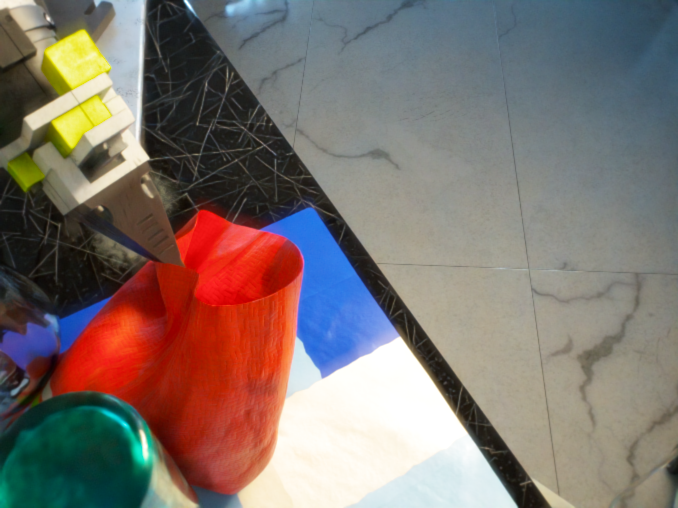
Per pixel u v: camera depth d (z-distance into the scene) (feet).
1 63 0.964
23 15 1.010
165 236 1.132
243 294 1.089
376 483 1.291
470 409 1.380
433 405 1.381
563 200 5.436
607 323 4.751
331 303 1.532
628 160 5.684
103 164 0.938
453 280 4.995
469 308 4.848
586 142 5.821
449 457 1.317
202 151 1.840
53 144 1.004
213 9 7.109
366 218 5.367
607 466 4.150
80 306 1.549
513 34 6.746
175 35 2.154
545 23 6.843
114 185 1.021
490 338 4.699
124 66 2.013
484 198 5.466
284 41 6.756
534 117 6.021
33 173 1.053
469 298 4.899
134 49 2.061
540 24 6.835
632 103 6.104
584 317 4.784
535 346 4.654
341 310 1.519
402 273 5.042
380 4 7.100
